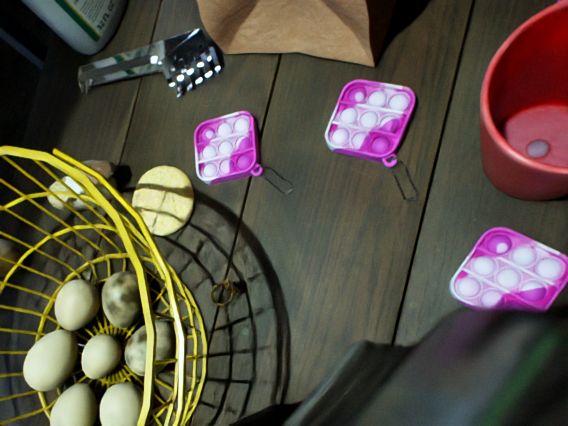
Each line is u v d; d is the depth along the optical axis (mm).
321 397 82
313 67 406
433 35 367
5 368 510
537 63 287
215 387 406
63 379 437
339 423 68
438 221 349
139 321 440
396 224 361
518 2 345
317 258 383
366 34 349
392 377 61
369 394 69
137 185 459
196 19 463
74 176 277
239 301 406
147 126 471
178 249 438
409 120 364
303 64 410
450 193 348
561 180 253
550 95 315
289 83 413
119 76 492
